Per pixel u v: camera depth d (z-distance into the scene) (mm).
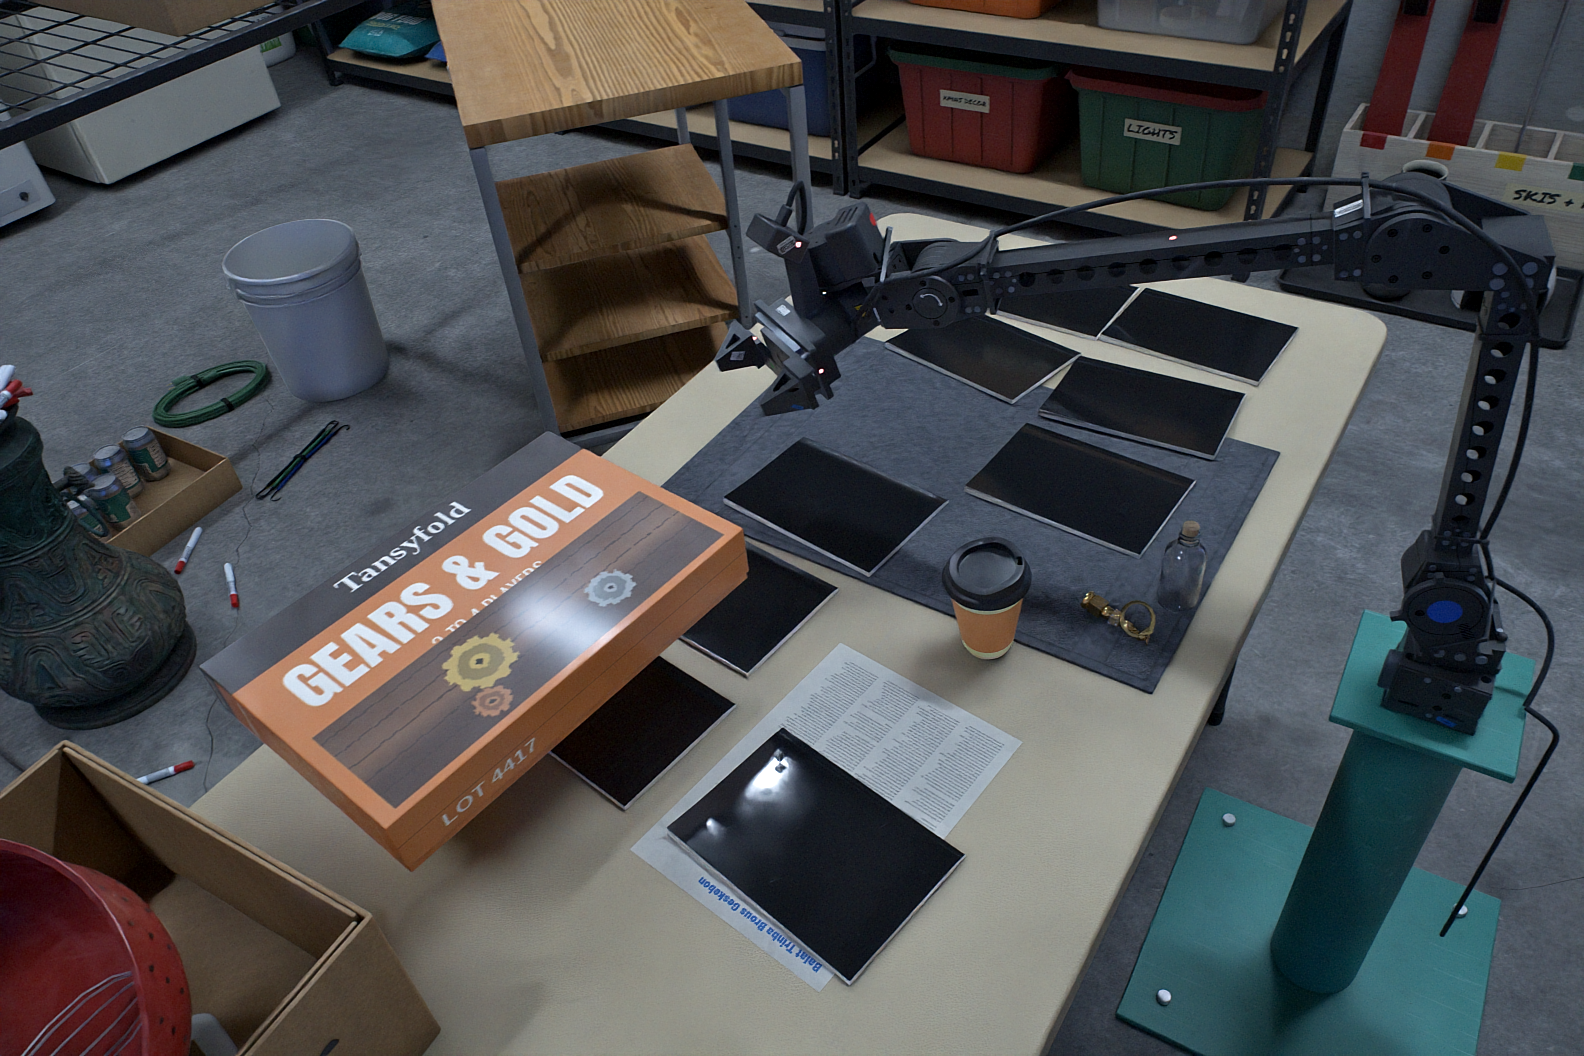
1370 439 2475
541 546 1033
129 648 2069
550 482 1102
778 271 3219
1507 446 2423
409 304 3241
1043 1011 859
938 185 3325
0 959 762
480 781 880
